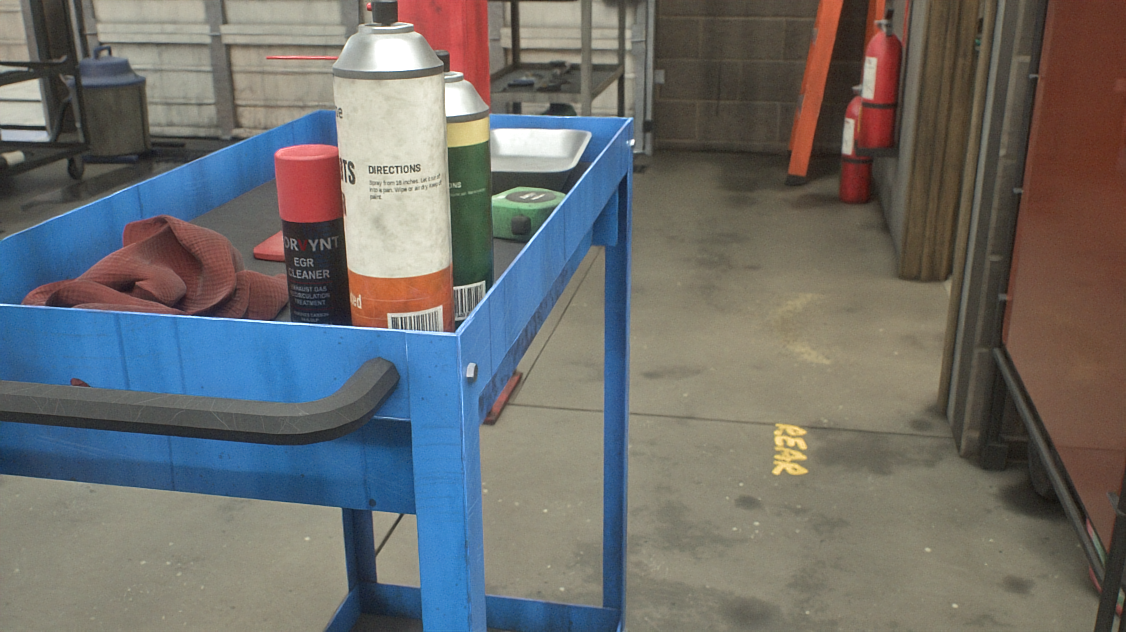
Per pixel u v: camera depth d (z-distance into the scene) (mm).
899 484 2324
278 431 594
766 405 2705
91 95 5339
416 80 641
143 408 609
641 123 5568
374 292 681
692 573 2015
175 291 815
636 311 3359
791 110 5468
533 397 2761
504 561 2058
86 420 617
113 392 619
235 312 821
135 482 785
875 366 2934
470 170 744
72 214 935
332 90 5866
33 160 4917
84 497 2299
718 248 3991
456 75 740
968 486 2314
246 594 1963
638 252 3951
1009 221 2190
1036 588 1962
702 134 5595
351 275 692
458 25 2364
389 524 2187
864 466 2401
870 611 1901
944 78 3385
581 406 2708
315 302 726
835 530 2152
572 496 2287
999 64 2261
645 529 2161
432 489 688
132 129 5467
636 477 2362
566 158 1334
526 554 2080
